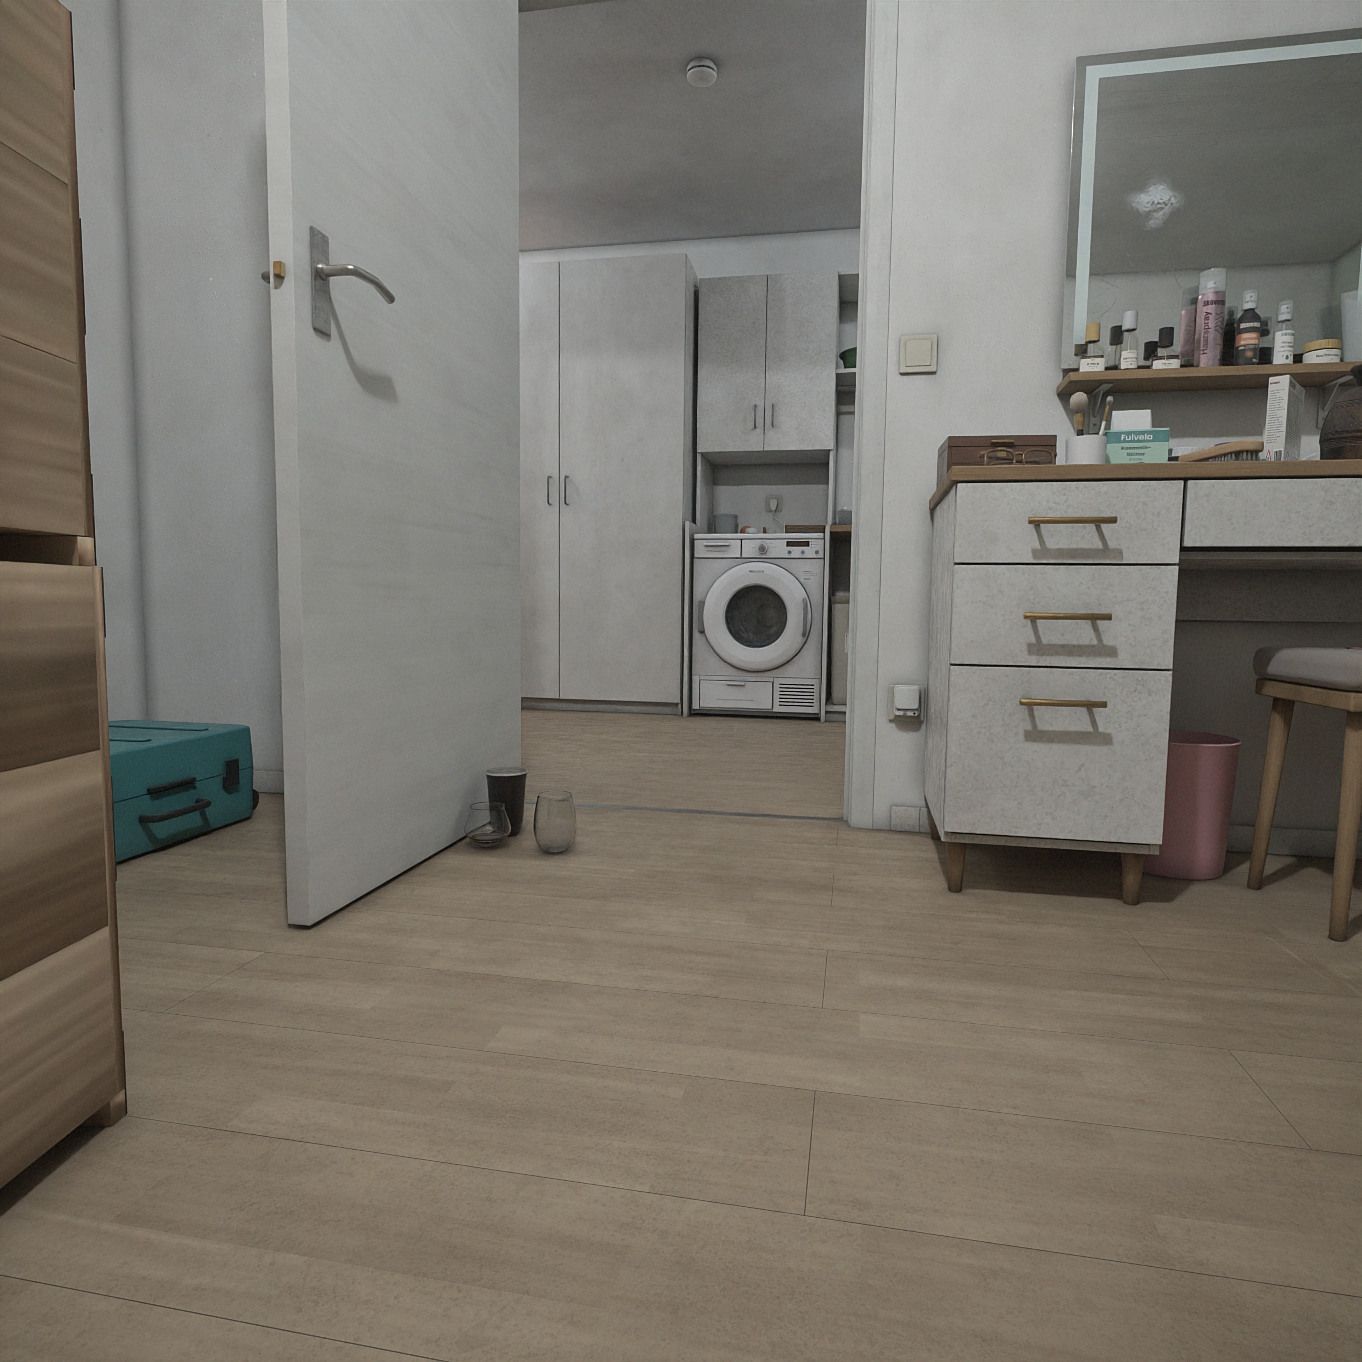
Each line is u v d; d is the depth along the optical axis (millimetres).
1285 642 1804
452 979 1171
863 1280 656
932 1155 807
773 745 3186
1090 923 1412
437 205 1664
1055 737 1464
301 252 1268
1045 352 1848
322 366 1325
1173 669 1850
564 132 3417
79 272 783
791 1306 631
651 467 3938
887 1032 1040
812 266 4301
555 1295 638
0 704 697
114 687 2251
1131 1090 921
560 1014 1075
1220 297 1689
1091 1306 634
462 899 1488
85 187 2125
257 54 2139
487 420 1914
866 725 1985
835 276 3904
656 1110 873
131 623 2298
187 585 2300
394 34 1497
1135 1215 731
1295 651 1460
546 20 2762
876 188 1888
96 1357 581
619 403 3943
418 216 1595
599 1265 668
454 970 1200
